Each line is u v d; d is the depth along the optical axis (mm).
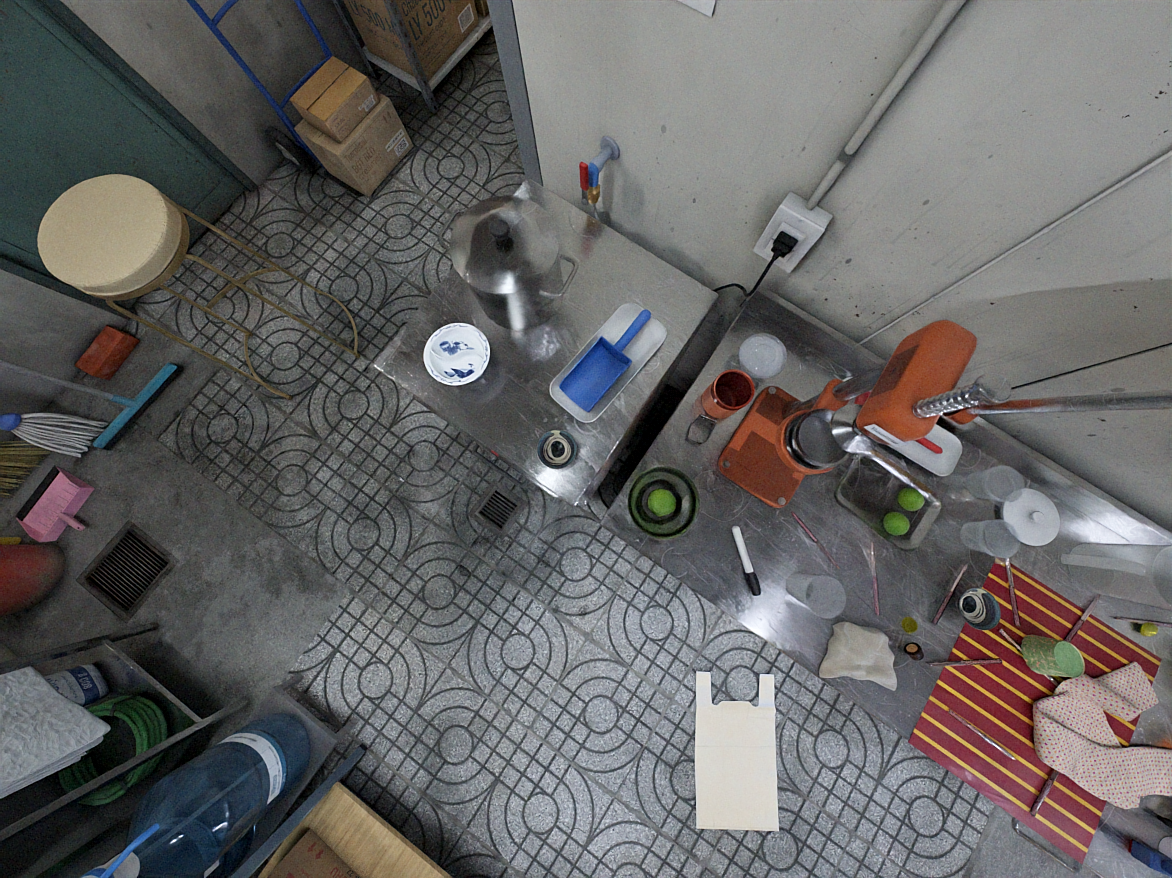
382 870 1281
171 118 1583
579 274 875
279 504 1682
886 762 1524
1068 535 840
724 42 543
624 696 1559
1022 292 588
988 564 828
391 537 1661
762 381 896
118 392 1764
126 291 1079
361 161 1807
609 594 1626
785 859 1464
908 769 1520
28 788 1281
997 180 496
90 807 1328
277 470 1707
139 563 1636
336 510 1679
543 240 699
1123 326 549
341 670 1568
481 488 1699
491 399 823
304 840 1262
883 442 509
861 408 529
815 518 843
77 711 1109
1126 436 685
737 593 814
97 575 1627
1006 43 401
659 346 825
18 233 1440
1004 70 417
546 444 788
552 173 996
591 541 1663
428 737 1528
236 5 1548
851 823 1486
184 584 1622
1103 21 358
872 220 628
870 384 615
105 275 1041
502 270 684
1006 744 767
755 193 709
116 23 1341
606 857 1462
